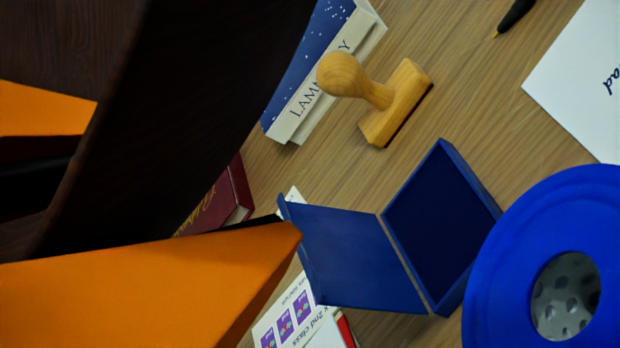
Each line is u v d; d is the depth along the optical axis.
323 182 0.712
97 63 0.165
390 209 0.609
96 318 0.069
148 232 0.093
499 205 0.541
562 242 0.353
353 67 0.618
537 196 0.373
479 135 0.580
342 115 0.727
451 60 0.635
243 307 0.079
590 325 0.327
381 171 0.654
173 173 0.087
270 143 0.809
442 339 0.538
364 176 0.669
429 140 0.621
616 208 0.338
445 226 0.557
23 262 0.071
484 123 0.581
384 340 0.581
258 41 0.089
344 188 0.685
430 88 0.641
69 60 0.172
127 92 0.072
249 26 0.084
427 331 0.551
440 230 0.559
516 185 0.536
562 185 0.364
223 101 0.088
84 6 0.171
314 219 0.581
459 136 0.596
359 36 0.713
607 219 0.339
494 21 0.612
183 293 0.077
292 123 0.743
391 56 0.700
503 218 0.384
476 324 0.374
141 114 0.075
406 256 0.575
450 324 0.537
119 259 0.077
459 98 0.612
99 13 0.167
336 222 0.587
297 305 0.674
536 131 0.539
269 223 0.097
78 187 0.074
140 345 0.068
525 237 0.370
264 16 0.087
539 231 0.364
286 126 0.743
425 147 0.622
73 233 0.078
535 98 0.547
